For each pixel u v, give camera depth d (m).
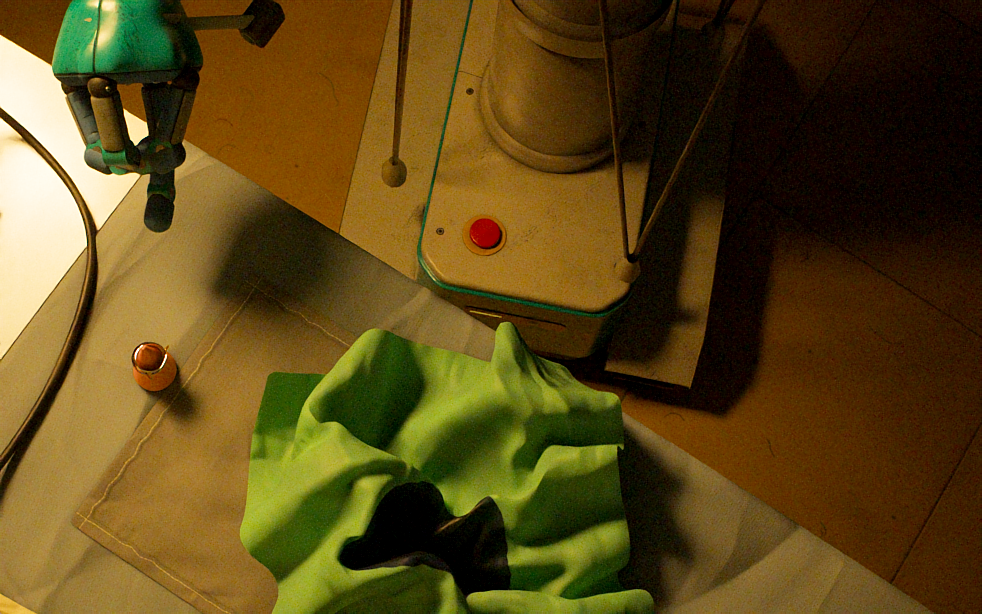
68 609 0.864
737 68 1.718
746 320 1.785
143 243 0.915
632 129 1.585
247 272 0.909
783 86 1.857
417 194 1.689
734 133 1.843
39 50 1.891
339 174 1.840
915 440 1.747
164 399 0.891
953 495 1.730
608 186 1.570
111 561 0.870
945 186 1.821
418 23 1.739
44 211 0.935
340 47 1.881
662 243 1.669
